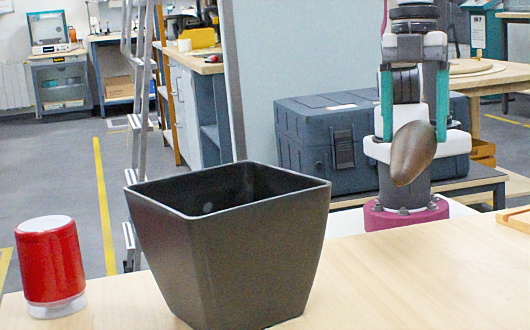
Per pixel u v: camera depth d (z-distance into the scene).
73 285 0.962
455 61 3.773
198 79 4.390
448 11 8.771
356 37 2.790
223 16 2.649
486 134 5.835
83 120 8.332
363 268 1.037
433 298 0.922
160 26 5.435
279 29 2.710
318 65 2.775
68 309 0.982
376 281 0.989
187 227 0.775
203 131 4.359
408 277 0.993
